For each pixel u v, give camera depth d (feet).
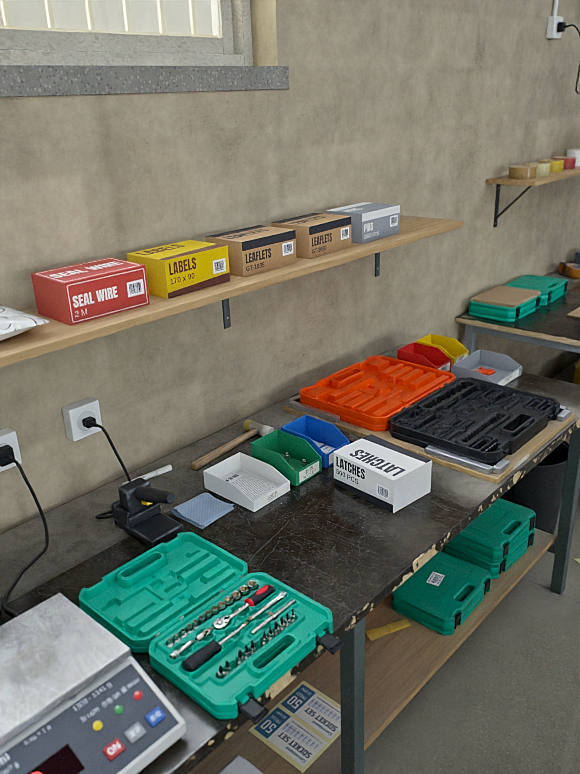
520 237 11.091
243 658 4.035
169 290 5.284
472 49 8.794
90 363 5.698
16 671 3.604
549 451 6.402
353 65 7.216
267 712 3.692
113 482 6.034
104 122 5.291
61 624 3.914
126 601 4.520
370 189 7.919
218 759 5.658
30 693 3.466
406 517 5.374
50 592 4.709
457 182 9.282
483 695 7.052
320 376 8.049
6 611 4.551
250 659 3.940
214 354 6.712
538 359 12.860
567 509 7.966
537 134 10.679
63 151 5.103
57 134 5.040
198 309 6.426
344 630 4.356
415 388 7.357
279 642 4.079
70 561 5.019
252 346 7.081
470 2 8.517
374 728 5.875
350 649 4.884
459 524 5.285
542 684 7.156
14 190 4.903
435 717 6.827
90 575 4.861
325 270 7.663
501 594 7.361
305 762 5.593
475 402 6.905
